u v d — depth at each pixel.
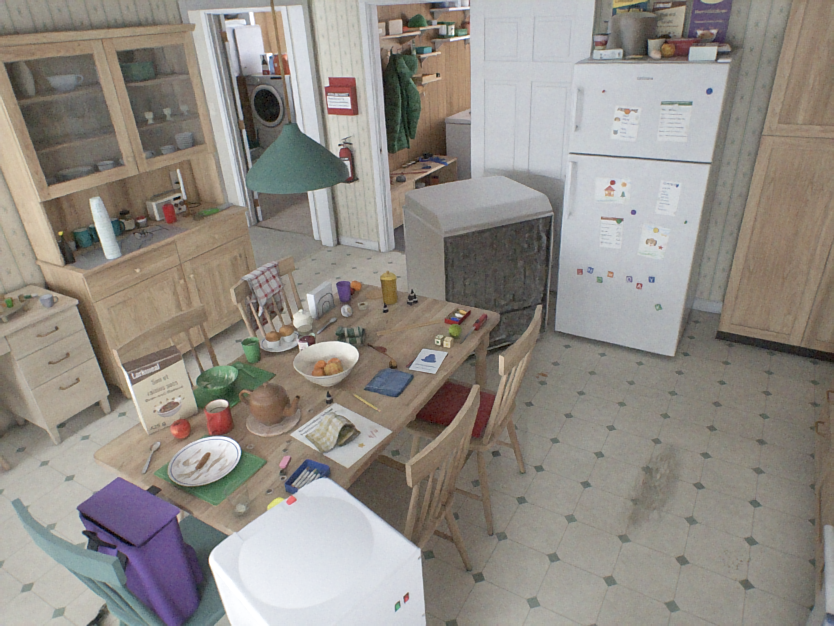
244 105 8.228
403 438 3.053
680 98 2.901
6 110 2.736
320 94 4.958
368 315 2.696
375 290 2.914
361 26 4.470
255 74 7.995
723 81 2.777
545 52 3.743
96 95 3.334
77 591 2.332
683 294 3.327
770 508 2.526
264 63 7.759
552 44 3.694
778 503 2.548
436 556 2.394
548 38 3.694
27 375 2.909
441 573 2.322
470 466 2.845
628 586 2.230
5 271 3.121
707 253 3.916
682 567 2.291
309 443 1.923
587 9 3.476
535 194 3.473
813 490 2.603
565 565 2.326
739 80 3.399
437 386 2.192
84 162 3.354
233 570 1.178
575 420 3.112
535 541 2.435
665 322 3.455
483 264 3.416
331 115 4.996
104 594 1.536
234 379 2.205
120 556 1.538
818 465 2.510
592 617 2.127
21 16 2.942
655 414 3.123
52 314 2.940
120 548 1.527
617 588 2.225
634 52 3.198
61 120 3.199
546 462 2.843
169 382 1.988
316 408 2.090
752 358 3.543
